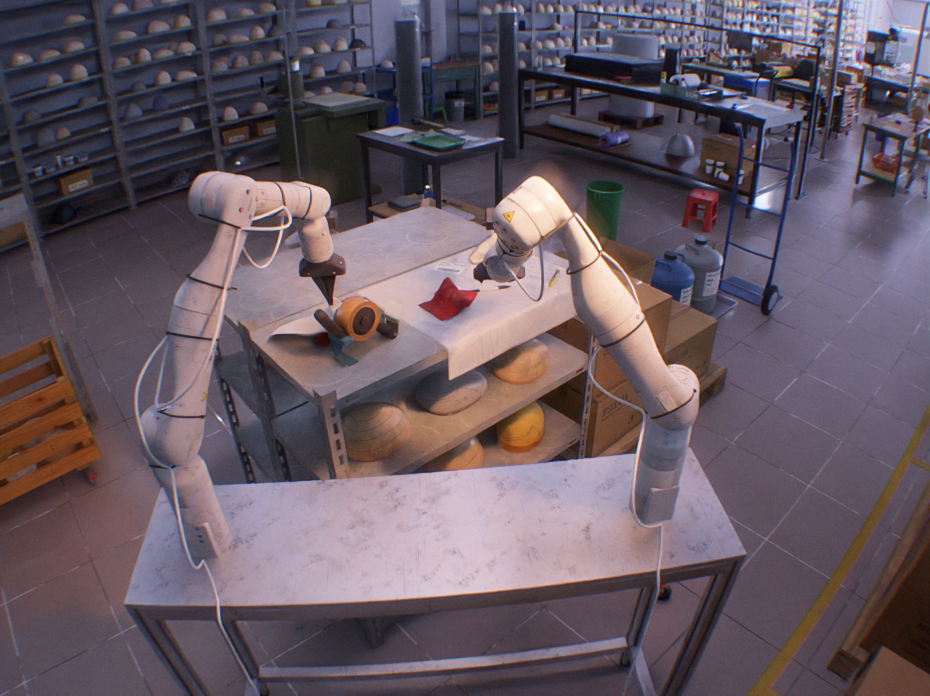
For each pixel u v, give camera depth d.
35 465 2.462
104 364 3.464
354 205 5.564
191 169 6.647
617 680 1.865
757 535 2.345
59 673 1.790
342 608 1.111
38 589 2.086
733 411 3.020
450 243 2.210
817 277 4.301
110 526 2.406
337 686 1.863
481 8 7.656
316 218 1.327
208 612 1.092
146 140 5.806
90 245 5.115
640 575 1.148
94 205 5.851
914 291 4.147
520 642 2.008
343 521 1.268
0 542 2.267
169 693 1.787
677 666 1.430
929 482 2.324
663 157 6.007
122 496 2.560
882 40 13.311
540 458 2.195
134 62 5.371
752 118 4.827
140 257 4.797
